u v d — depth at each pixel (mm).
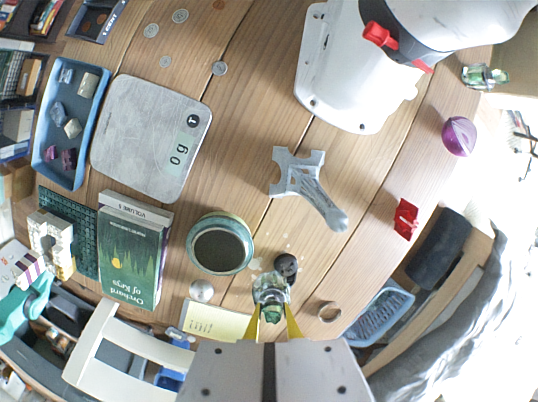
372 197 340
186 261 357
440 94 276
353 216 350
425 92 277
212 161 299
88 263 341
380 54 169
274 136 293
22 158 816
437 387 1368
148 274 311
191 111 254
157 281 338
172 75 247
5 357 384
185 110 253
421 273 1207
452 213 1106
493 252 891
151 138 261
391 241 377
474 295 923
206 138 286
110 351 984
